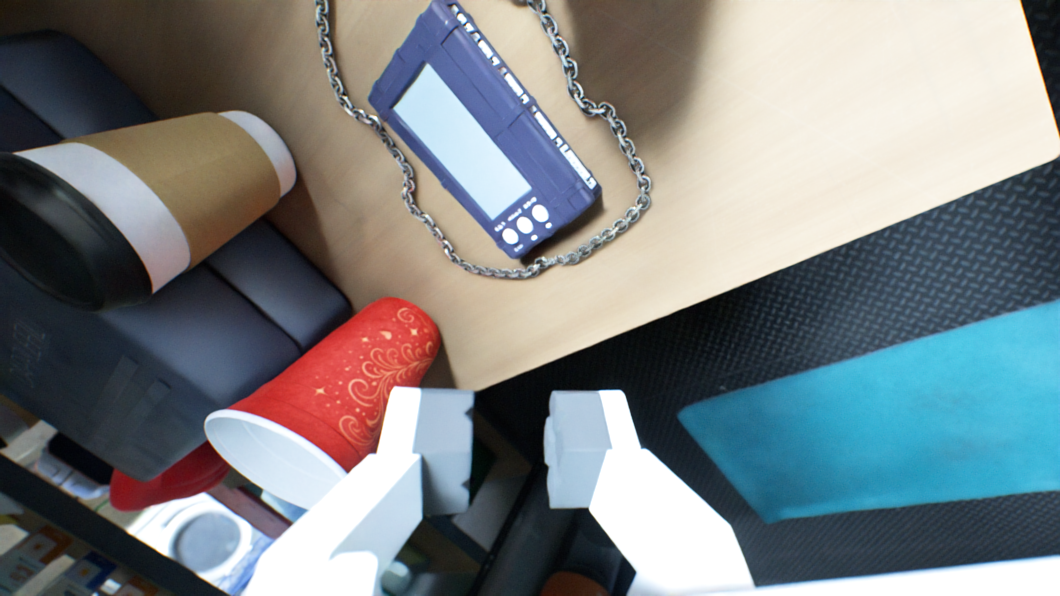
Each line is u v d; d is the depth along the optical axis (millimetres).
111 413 318
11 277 237
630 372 1549
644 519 87
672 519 81
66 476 1724
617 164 209
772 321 1267
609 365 1559
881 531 1642
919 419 1303
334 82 223
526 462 1828
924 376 1219
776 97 175
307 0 208
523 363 311
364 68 219
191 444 309
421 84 200
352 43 213
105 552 968
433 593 1711
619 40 180
